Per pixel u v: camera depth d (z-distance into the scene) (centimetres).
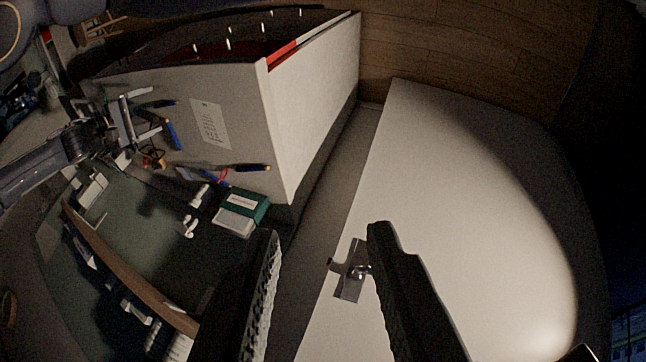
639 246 102.5
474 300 43.1
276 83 45.2
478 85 98.3
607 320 32.1
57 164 23.8
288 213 71.5
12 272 41.9
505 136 83.7
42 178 20.6
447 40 88.5
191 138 58.8
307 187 81.5
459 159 72.8
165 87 46.2
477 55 87.7
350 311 43.1
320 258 70.8
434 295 5.9
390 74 112.1
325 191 88.3
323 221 79.7
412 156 72.9
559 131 92.6
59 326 38.7
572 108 79.9
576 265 44.6
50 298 44.9
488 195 62.9
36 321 33.8
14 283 38.6
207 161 65.0
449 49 91.3
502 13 68.1
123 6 16.1
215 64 37.7
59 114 117.9
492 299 42.7
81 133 29.1
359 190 63.6
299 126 62.3
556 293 40.5
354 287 46.1
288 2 96.5
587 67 61.3
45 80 85.3
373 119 118.9
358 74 117.2
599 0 35.4
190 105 48.4
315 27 59.3
